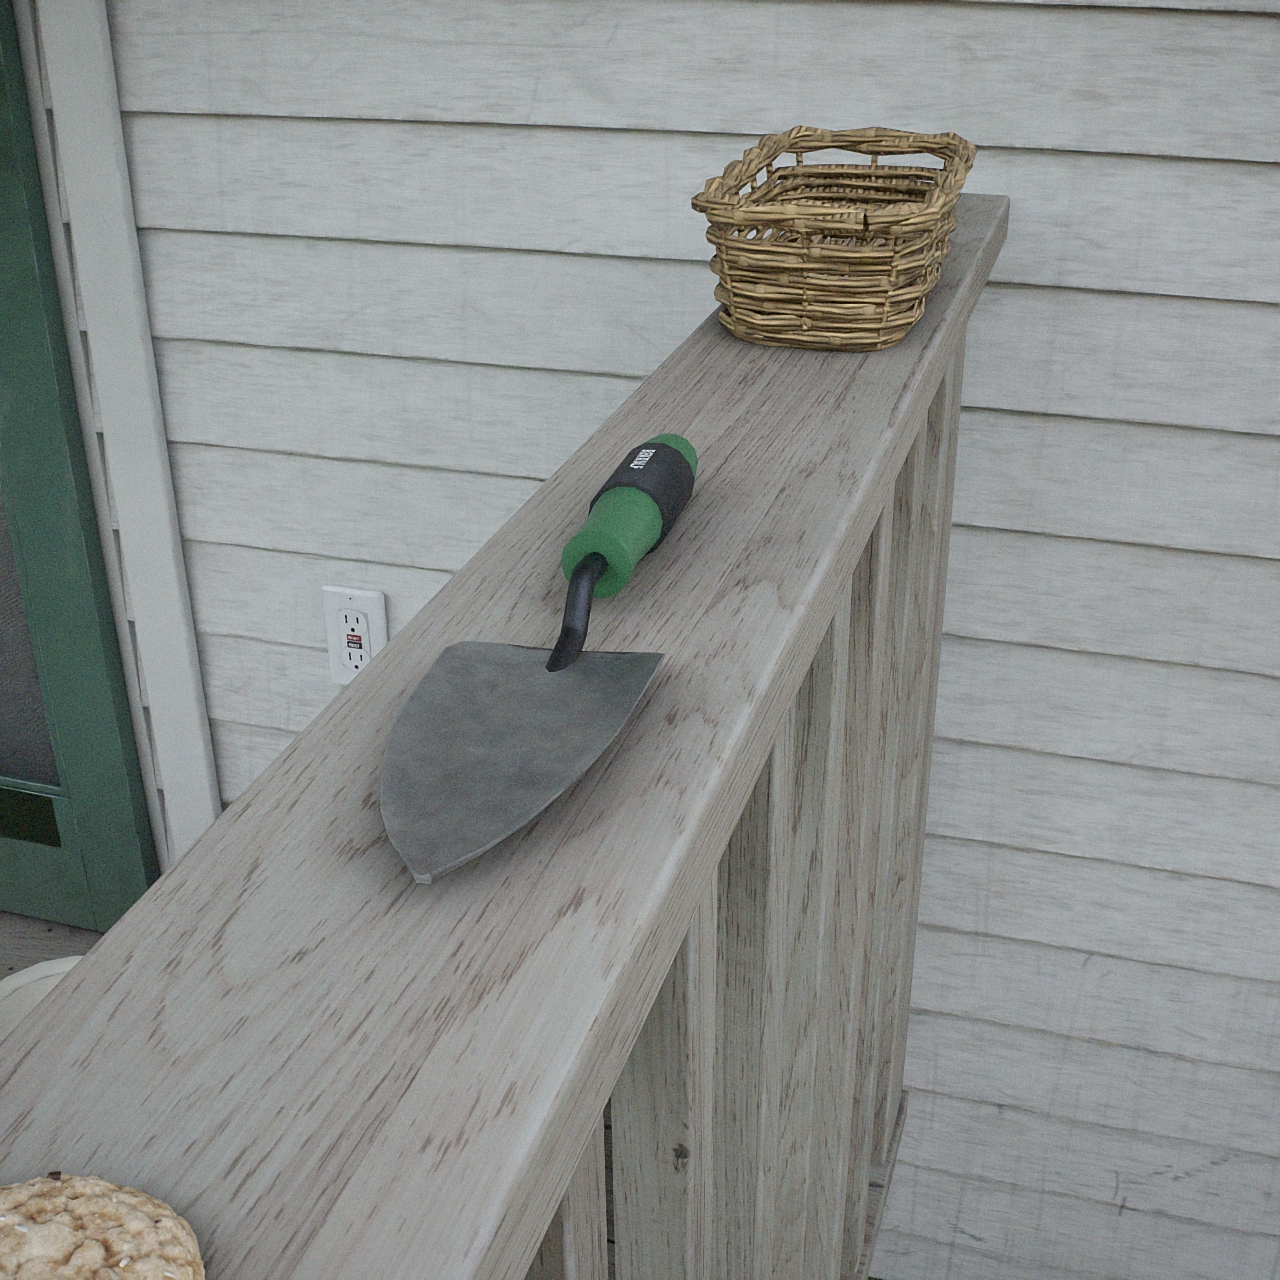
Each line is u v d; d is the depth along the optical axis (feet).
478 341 4.828
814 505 2.271
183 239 5.007
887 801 3.772
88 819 6.087
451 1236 1.105
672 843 1.530
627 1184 2.095
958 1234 5.822
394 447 5.077
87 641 5.691
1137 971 5.127
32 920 6.476
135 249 5.006
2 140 4.896
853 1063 3.671
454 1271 1.079
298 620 5.499
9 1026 4.725
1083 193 4.137
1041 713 4.813
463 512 5.124
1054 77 4.028
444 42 4.468
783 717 1.936
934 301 3.216
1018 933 5.168
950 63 4.091
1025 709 4.824
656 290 4.609
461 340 4.844
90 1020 1.308
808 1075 3.067
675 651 1.880
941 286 3.318
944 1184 5.764
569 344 4.745
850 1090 3.687
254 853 1.521
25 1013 4.772
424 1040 1.285
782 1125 3.144
